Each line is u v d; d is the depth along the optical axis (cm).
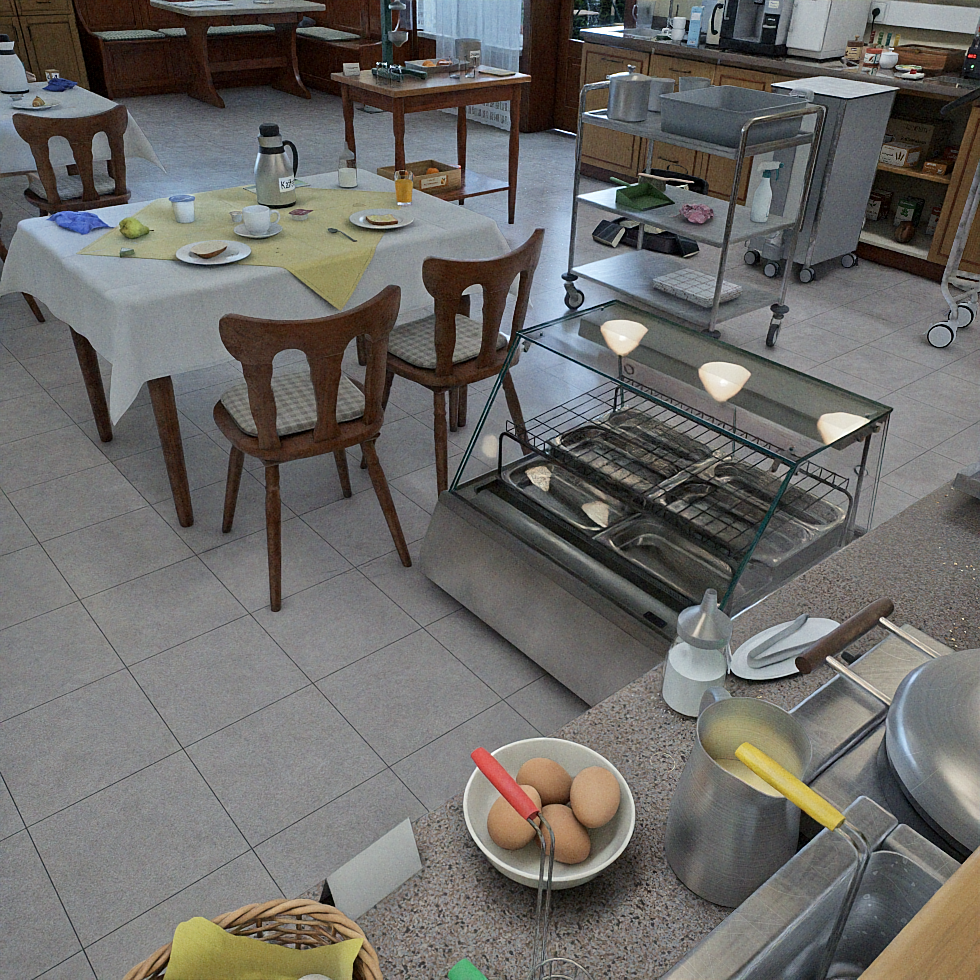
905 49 479.6
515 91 504.9
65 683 223.3
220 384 359.6
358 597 252.9
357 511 288.1
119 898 176.6
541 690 224.9
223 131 729.7
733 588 191.7
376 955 67.4
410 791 198.7
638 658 202.3
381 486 252.8
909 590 116.2
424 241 279.4
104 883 179.2
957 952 21.2
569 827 79.2
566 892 79.8
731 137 338.9
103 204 405.6
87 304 248.3
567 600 216.2
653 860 82.6
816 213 453.0
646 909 78.7
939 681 81.1
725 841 75.2
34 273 280.4
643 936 76.6
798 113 344.0
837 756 84.0
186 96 843.8
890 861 55.2
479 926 77.0
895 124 494.6
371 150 690.9
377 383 235.4
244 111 796.3
